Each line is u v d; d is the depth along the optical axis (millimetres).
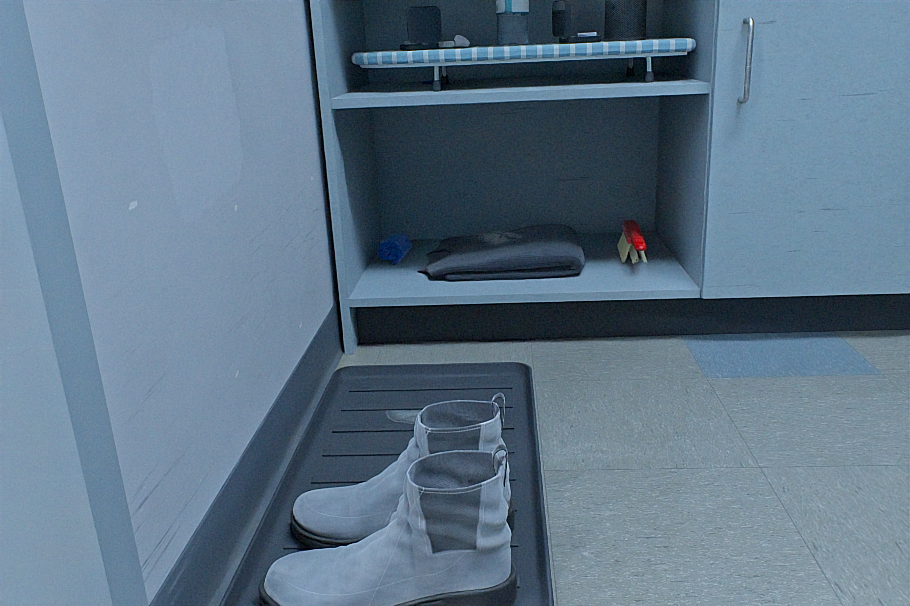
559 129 1868
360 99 1427
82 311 634
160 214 788
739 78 1359
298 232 1312
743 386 1363
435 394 1372
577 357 1515
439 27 1497
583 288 1538
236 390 994
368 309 1611
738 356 1486
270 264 1152
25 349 596
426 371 1444
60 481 632
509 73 1832
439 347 1594
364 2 1795
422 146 1895
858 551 929
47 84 598
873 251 1447
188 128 863
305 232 1358
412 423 1273
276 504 1041
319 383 1414
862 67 1345
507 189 1919
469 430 902
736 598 862
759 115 1378
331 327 1525
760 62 1350
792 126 1381
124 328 708
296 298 1289
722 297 1488
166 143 806
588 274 1625
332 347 1528
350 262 1572
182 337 833
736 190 1422
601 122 1858
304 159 1365
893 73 1346
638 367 1458
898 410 1255
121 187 709
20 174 557
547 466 1140
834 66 1346
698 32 1458
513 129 1872
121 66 715
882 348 1492
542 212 1934
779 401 1303
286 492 1082
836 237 1441
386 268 1733
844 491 1047
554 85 1510
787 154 1397
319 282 1450
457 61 1458
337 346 1573
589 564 928
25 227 565
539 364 1491
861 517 991
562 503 1050
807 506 1019
